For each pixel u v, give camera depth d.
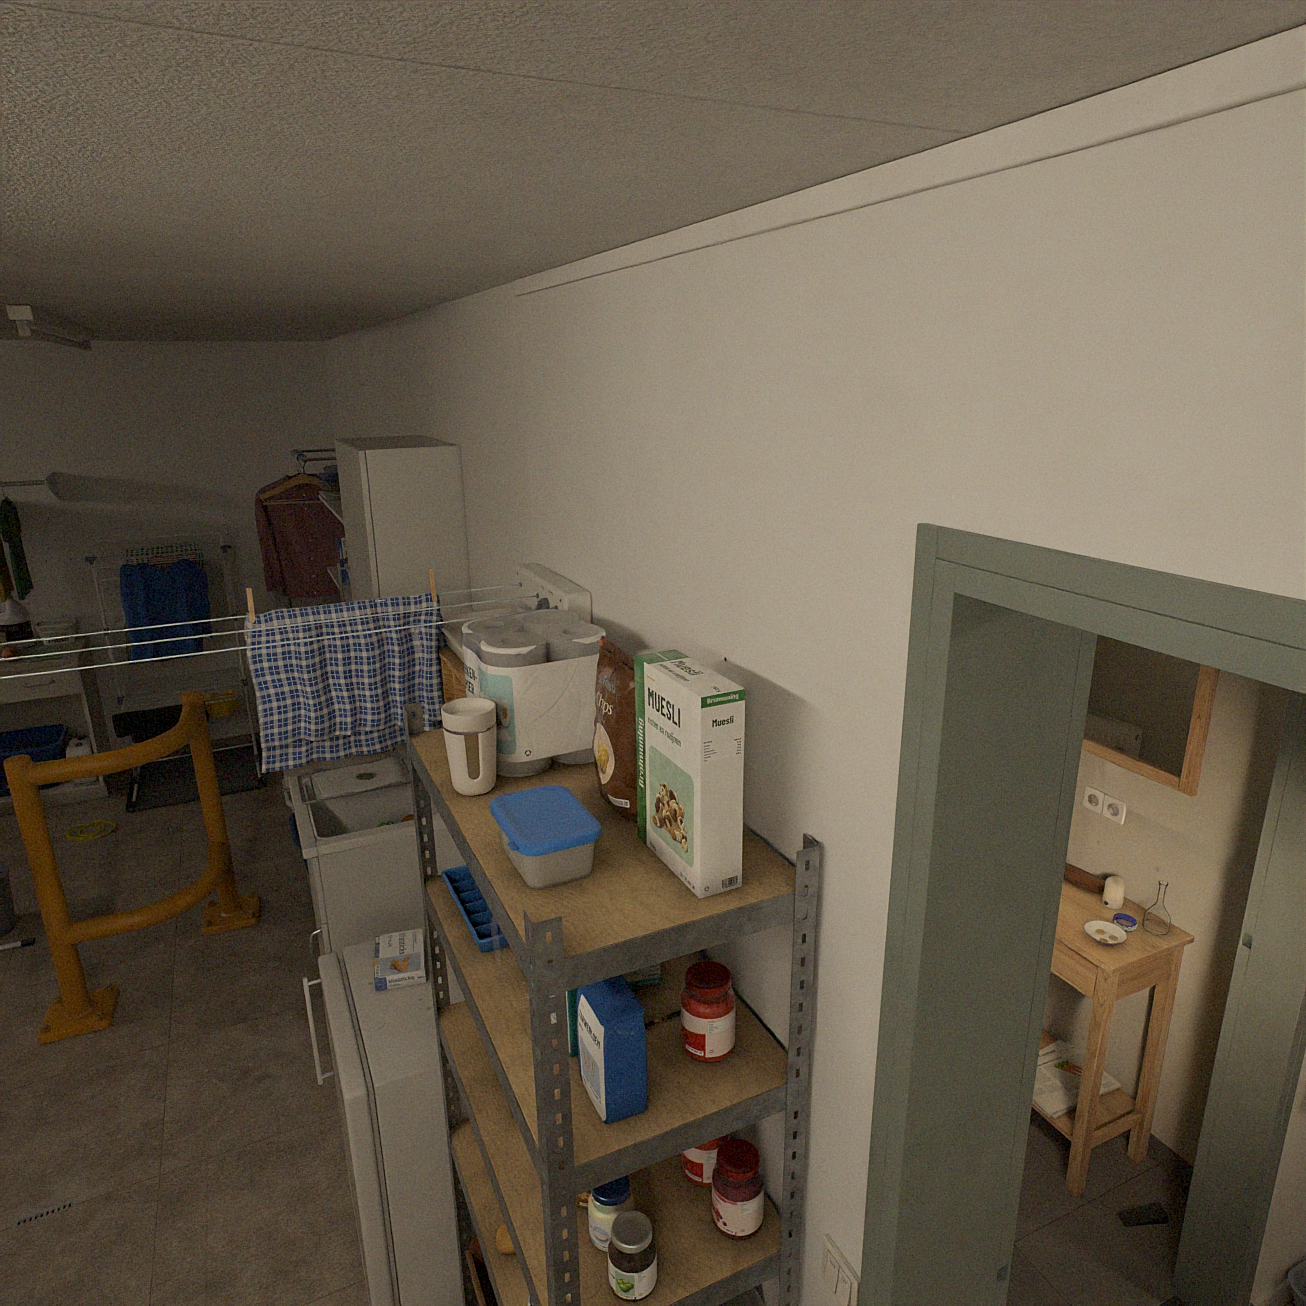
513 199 1.087
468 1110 1.699
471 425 2.577
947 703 0.948
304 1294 2.389
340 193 1.037
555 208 1.150
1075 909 2.640
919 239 0.901
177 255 1.549
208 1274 2.448
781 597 1.224
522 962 1.120
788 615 1.214
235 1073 3.140
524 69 0.623
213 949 3.820
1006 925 1.092
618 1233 1.316
